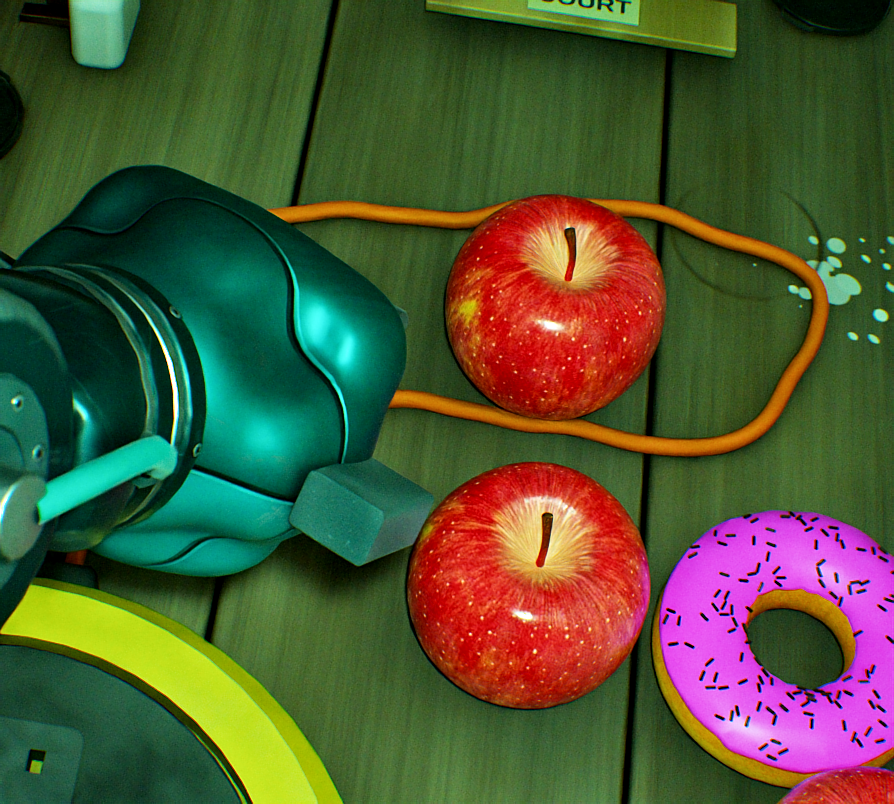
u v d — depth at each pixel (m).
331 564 0.707
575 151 0.831
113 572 0.696
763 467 0.750
